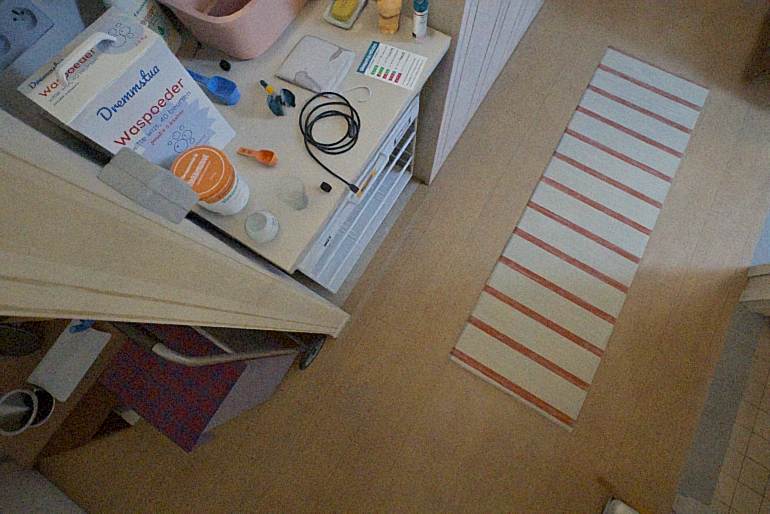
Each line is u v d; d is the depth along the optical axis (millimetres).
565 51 1928
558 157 1740
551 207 1666
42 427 1006
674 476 1356
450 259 1604
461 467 1370
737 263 1587
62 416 1014
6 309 233
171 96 604
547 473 1361
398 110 804
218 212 708
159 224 312
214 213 737
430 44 856
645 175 1708
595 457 1375
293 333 1518
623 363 1472
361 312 1541
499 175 1720
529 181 1709
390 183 1603
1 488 1200
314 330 1090
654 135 1770
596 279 1568
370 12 887
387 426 1413
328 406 1436
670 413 1417
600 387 1446
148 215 322
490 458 1378
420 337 1510
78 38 530
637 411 1420
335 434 1406
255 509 1336
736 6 2005
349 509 1333
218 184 628
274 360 1093
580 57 1916
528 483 1353
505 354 1482
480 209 1671
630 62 1898
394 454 1385
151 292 348
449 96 1101
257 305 600
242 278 503
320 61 833
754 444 1385
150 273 334
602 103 1826
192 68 843
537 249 1609
